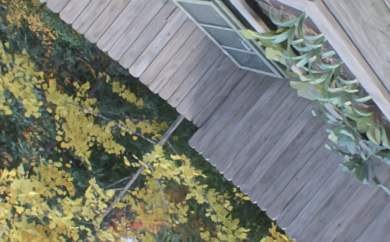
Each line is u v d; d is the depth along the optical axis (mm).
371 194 4383
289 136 5216
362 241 4233
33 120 16467
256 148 5403
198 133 6049
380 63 2581
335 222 4459
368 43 2484
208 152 5800
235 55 5539
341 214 4461
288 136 5224
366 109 3317
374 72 2590
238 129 5690
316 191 4721
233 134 5699
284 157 5127
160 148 10013
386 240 4119
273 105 5551
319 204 4638
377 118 3635
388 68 2624
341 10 2318
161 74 5523
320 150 4911
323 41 2719
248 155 5423
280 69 5162
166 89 5631
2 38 19383
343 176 4628
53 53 17772
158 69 5481
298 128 5196
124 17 5065
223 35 5480
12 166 19327
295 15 2945
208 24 5128
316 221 4573
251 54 5704
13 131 17880
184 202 15443
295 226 4677
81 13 4852
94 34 4996
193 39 5529
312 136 5045
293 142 5149
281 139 5260
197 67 5698
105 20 4990
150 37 5285
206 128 6008
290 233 4673
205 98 5924
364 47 2482
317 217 4586
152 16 5199
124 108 15844
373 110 3370
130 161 19360
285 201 4871
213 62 5783
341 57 2606
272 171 5132
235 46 5316
